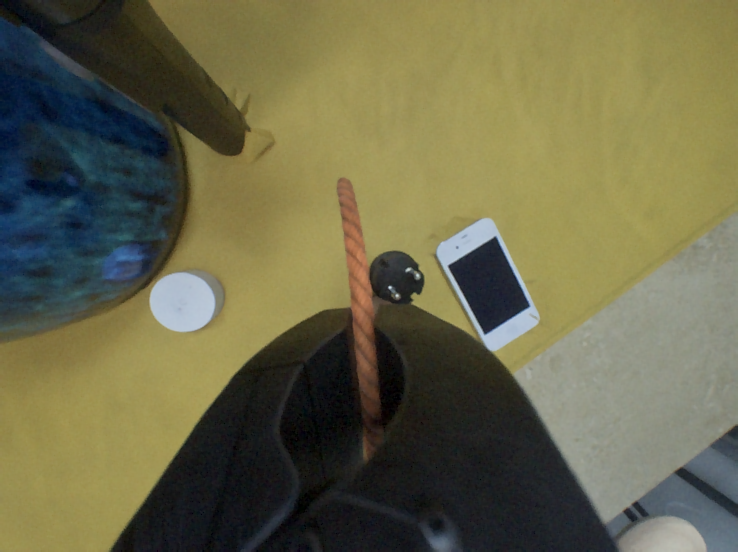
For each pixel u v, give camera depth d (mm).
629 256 307
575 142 282
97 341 250
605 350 320
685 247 314
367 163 259
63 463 260
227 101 191
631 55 277
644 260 310
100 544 275
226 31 231
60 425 255
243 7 231
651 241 308
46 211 137
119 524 274
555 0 261
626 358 325
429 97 259
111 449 264
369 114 254
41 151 130
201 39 230
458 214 272
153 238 206
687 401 344
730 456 1068
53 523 266
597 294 308
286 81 242
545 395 318
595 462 339
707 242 318
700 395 346
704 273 323
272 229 256
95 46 99
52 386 250
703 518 1034
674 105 290
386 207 267
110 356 253
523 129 274
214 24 230
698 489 1046
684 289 322
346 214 133
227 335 264
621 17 271
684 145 298
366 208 265
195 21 228
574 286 303
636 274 311
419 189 268
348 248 122
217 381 268
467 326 293
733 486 1055
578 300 306
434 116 261
